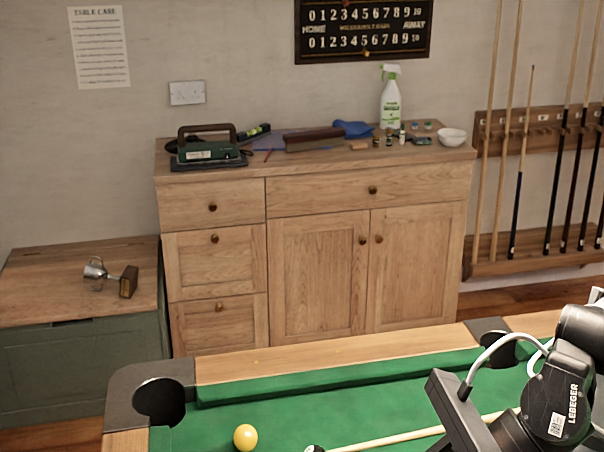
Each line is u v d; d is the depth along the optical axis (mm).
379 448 1271
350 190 2484
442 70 2811
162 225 2386
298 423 1334
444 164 2520
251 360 1453
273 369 1424
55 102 2541
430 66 2793
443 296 2782
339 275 2638
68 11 2416
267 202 2434
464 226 2654
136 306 2342
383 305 2742
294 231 2506
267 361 1449
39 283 2485
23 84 2490
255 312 2618
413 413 1357
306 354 1470
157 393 1414
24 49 2441
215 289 2539
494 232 3073
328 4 2580
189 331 2601
